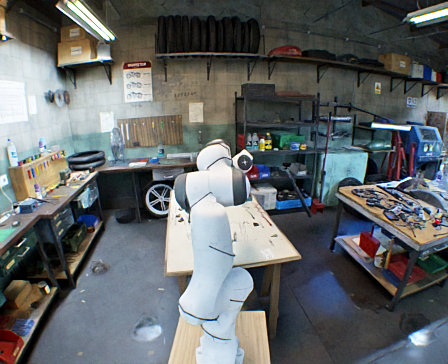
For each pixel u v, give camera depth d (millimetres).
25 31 1922
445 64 3934
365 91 3843
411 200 2043
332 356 1325
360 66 3267
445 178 4138
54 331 1482
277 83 3571
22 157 2056
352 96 3836
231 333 695
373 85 3830
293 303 1856
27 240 1451
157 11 2961
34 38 2110
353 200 2140
